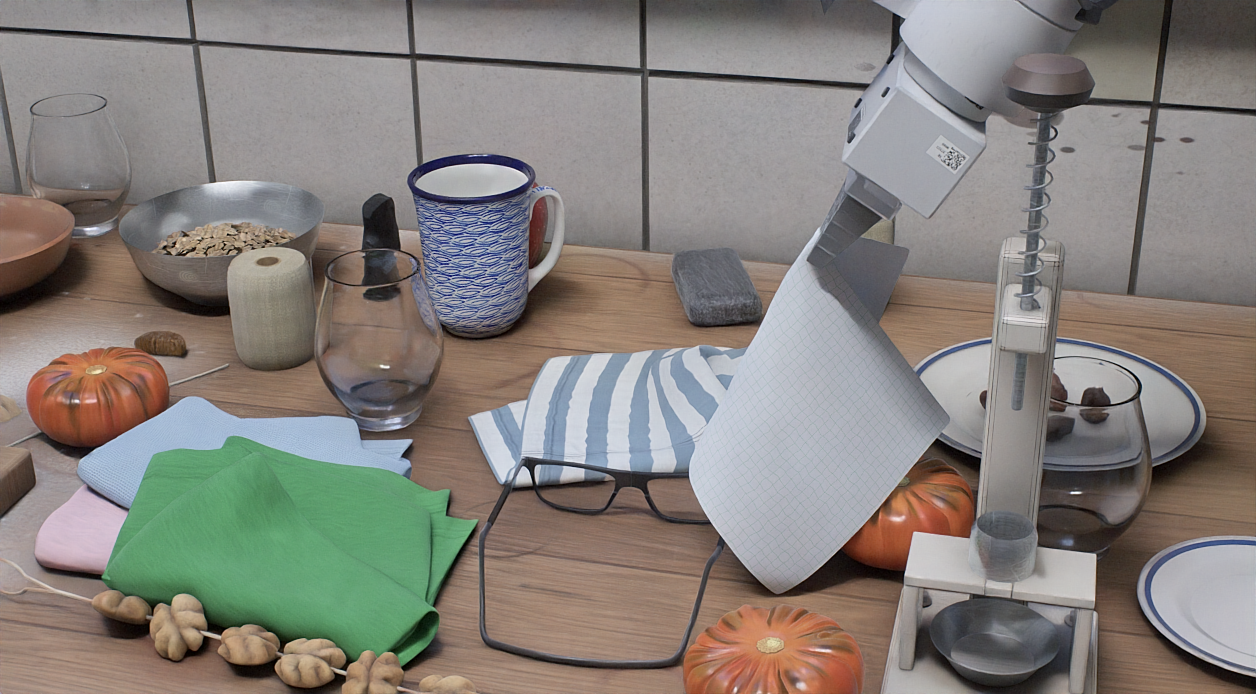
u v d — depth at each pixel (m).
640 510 1.083
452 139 1.470
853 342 0.965
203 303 1.360
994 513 0.904
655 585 1.008
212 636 0.946
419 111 1.475
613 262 1.432
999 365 0.887
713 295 1.309
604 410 1.191
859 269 0.961
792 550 0.981
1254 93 1.288
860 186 0.892
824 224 0.936
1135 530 1.056
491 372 1.255
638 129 1.423
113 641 0.964
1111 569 1.018
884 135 0.863
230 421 1.140
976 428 1.164
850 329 0.962
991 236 1.388
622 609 0.987
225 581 0.959
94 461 1.056
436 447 1.157
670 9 1.373
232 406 1.212
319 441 1.116
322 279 1.407
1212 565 1.004
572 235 1.481
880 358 0.975
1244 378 1.234
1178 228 1.346
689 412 1.136
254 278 1.229
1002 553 0.879
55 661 0.948
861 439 0.980
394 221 1.365
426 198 1.245
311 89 1.484
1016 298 0.848
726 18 1.365
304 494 1.031
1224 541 1.021
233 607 0.952
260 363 1.256
